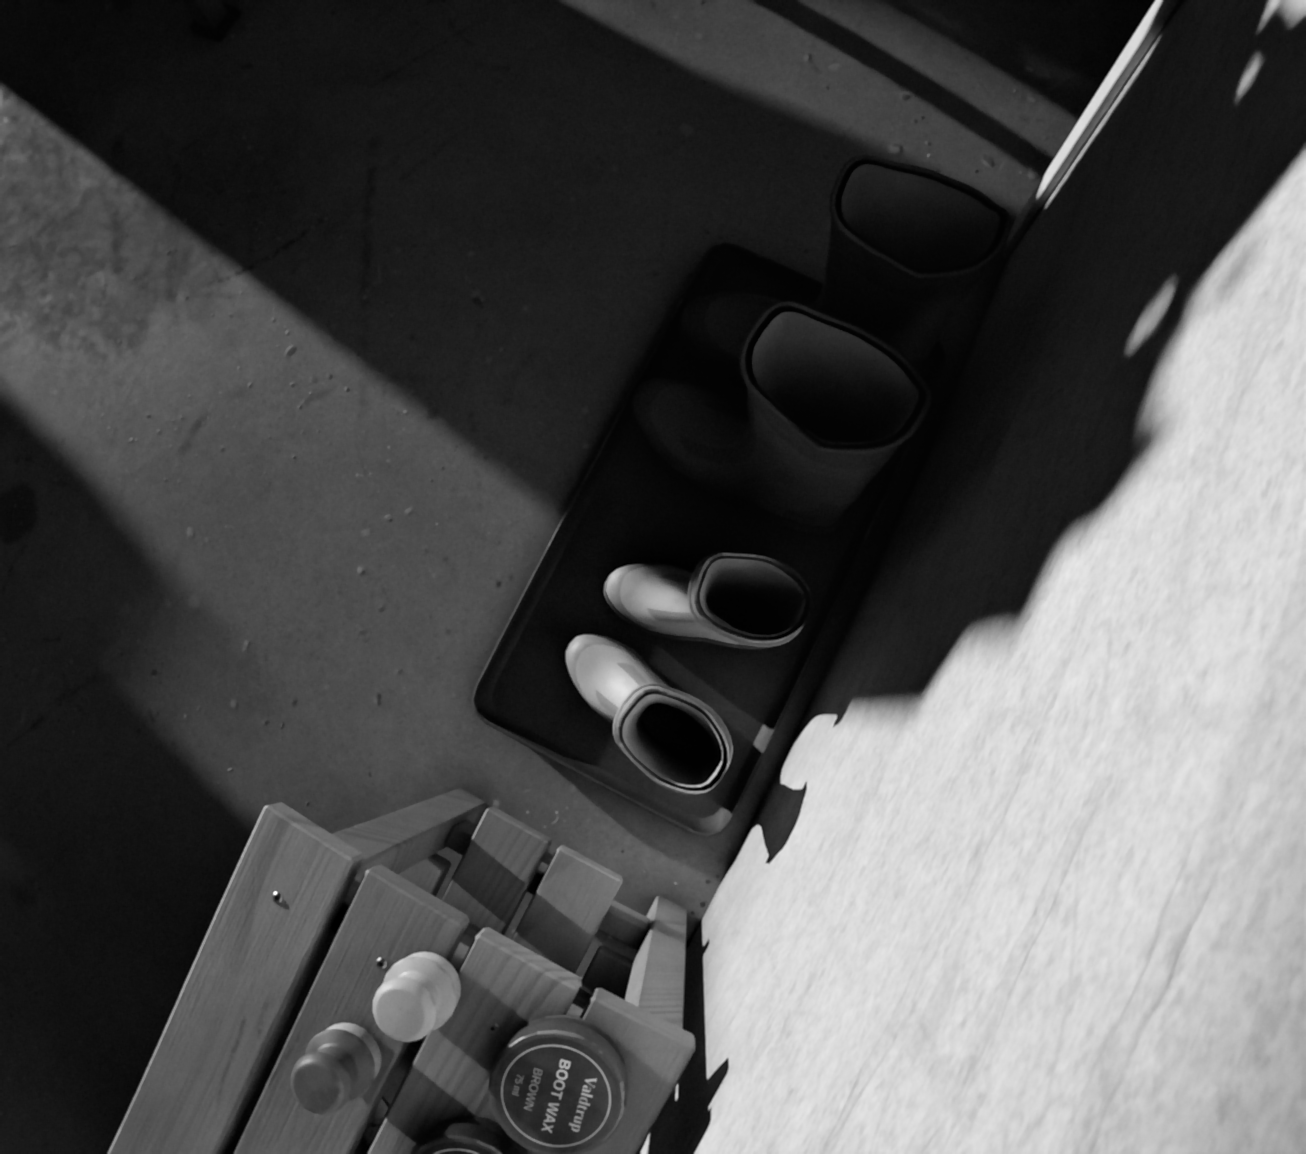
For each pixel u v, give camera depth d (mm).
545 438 997
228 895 482
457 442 1001
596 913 768
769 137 1050
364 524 990
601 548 967
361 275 1041
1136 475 306
